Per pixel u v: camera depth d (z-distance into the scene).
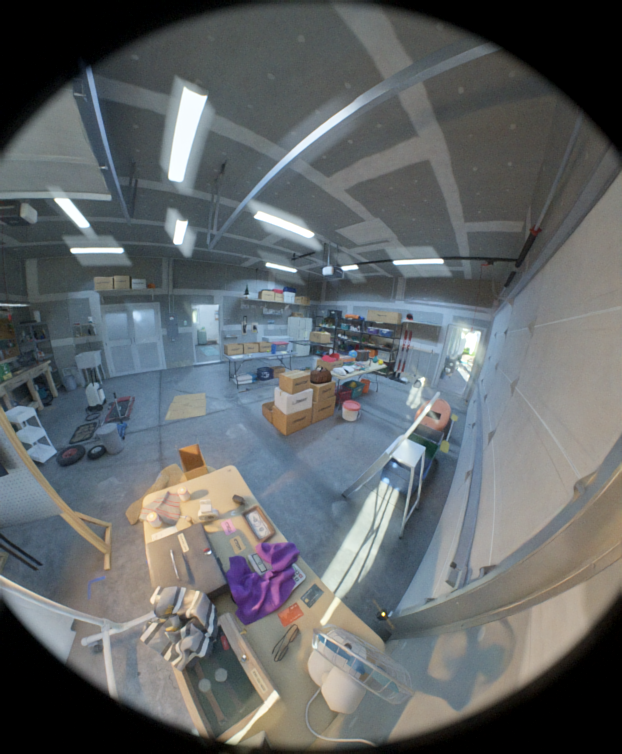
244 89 0.458
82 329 2.916
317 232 2.905
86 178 0.514
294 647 0.268
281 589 0.443
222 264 5.023
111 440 1.532
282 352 4.641
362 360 4.306
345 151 1.035
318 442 2.474
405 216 1.943
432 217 1.786
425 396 4.348
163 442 2.019
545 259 0.583
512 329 1.324
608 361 0.179
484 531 0.490
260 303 6.406
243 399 3.527
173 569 0.388
